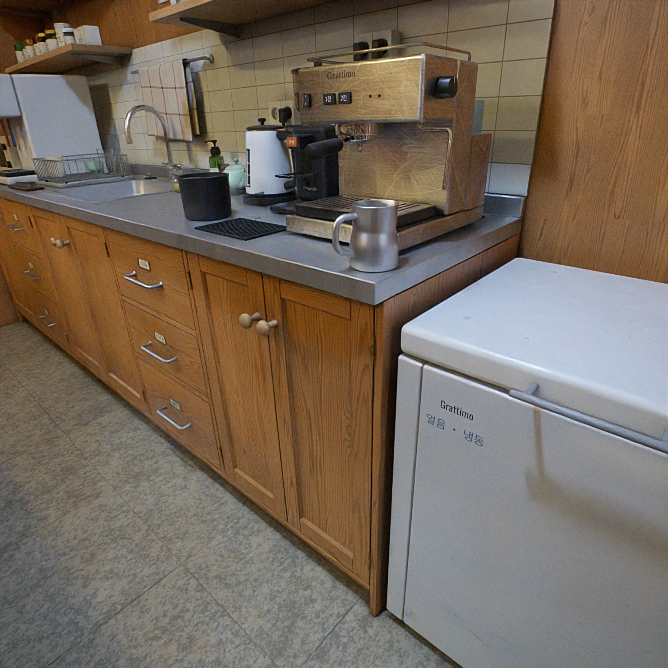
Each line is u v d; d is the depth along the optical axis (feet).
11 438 5.787
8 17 7.810
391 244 2.348
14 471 5.221
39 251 6.466
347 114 2.752
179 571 4.010
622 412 1.776
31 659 3.323
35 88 6.572
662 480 1.758
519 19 3.139
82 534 4.391
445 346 2.253
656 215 3.040
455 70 2.565
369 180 3.285
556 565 2.256
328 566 4.031
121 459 5.390
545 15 3.026
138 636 3.486
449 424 2.413
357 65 2.586
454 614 2.960
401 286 2.452
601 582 2.110
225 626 3.553
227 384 3.952
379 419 2.707
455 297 2.743
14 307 9.212
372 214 2.262
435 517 2.749
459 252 2.890
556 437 2.011
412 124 2.904
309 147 2.645
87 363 6.787
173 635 3.492
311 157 2.671
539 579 2.363
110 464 5.312
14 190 6.224
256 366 3.513
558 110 3.216
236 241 3.092
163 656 3.348
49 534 4.393
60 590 3.846
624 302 2.610
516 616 2.575
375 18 3.855
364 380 2.680
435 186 2.950
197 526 4.466
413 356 2.481
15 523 4.519
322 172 3.838
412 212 2.757
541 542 2.270
